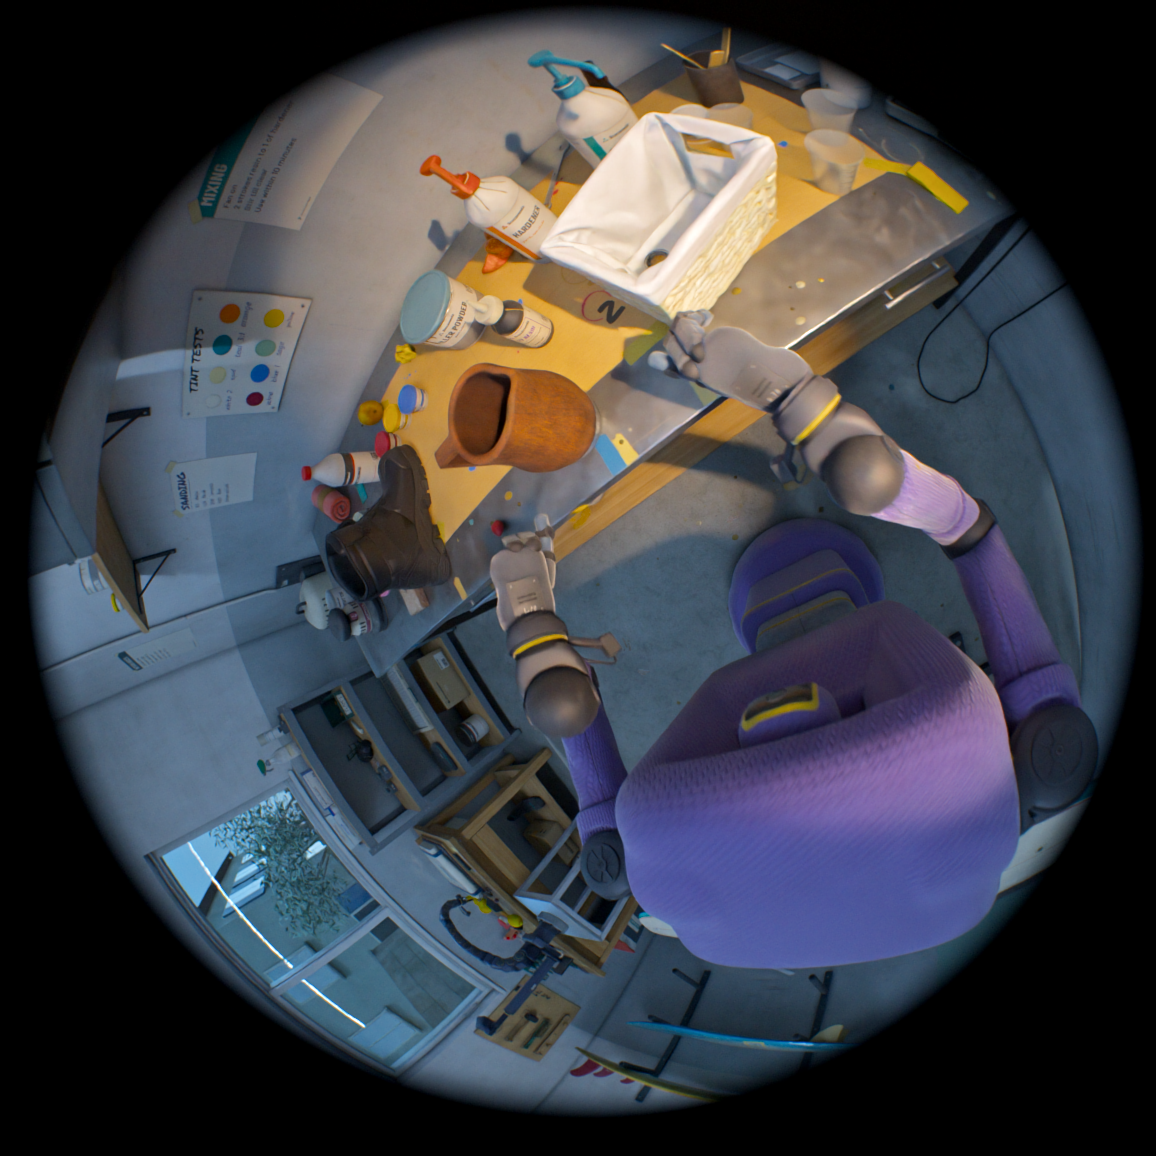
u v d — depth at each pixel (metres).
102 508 0.264
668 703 1.543
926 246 0.172
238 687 1.253
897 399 0.812
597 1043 0.976
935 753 0.142
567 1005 1.215
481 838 1.430
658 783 0.302
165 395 0.305
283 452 0.697
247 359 0.409
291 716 1.207
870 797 0.163
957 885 0.092
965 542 0.270
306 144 0.147
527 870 1.468
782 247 0.270
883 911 0.131
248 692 1.289
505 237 0.336
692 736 0.389
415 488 0.627
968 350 0.597
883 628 0.345
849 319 0.682
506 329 0.386
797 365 0.210
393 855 1.391
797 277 0.276
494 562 0.358
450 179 0.193
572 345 0.438
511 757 2.268
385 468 0.611
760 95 0.162
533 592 0.357
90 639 0.378
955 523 0.254
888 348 0.774
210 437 0.474
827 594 0.718
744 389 0.242
